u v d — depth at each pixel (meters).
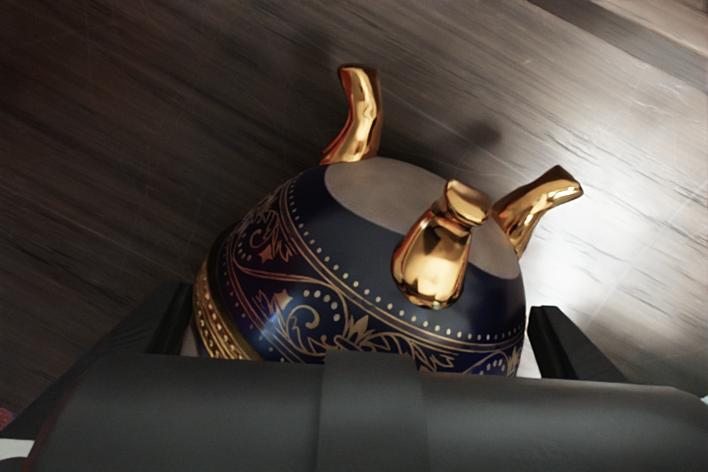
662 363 0.195
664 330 0.193
